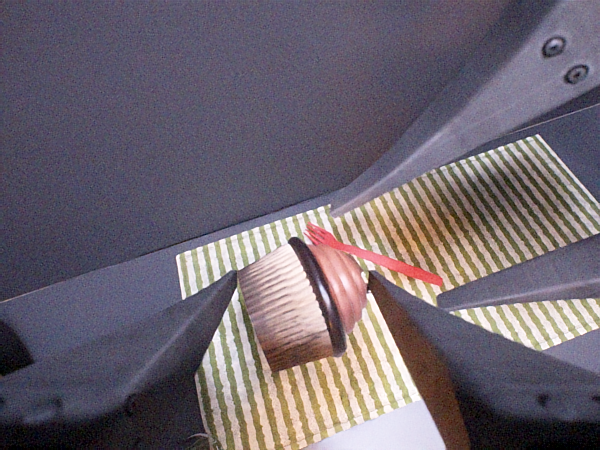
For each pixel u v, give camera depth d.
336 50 0.272
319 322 0.133
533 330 0.385
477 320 0.395
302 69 0.277
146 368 0.069
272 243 0.459
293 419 0.362
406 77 0.328
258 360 0.391
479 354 0.073
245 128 0.316
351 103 0.335
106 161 0.294
